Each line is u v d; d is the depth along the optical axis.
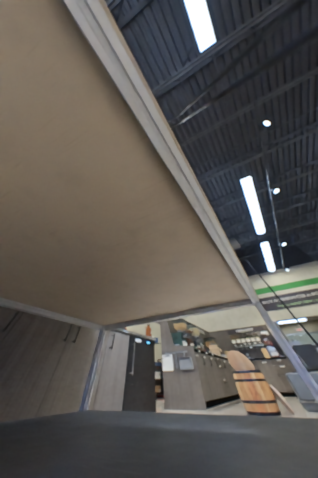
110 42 0.213
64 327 1.340
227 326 6.030
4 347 0.988
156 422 0.584
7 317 1.075
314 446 0.336
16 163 0.356
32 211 0.454
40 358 1.102
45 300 0.924
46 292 0.846
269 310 5.786
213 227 0.481
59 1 0.207
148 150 0.342
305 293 5.682
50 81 0.262
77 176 0.381
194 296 0.927
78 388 1.191
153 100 0.282
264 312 0.888
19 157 0.347
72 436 0.450
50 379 1.086
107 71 0.233
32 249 0.580
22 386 0.963
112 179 0.389
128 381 1.553
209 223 0.469
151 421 0.602
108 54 0.225
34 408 0.955
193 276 0.752
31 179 0.384
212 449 0.336
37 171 0.370
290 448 0.330
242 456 0.301
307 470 0.248
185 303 1.006
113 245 0.573
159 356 5.673
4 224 0.488
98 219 0.481
